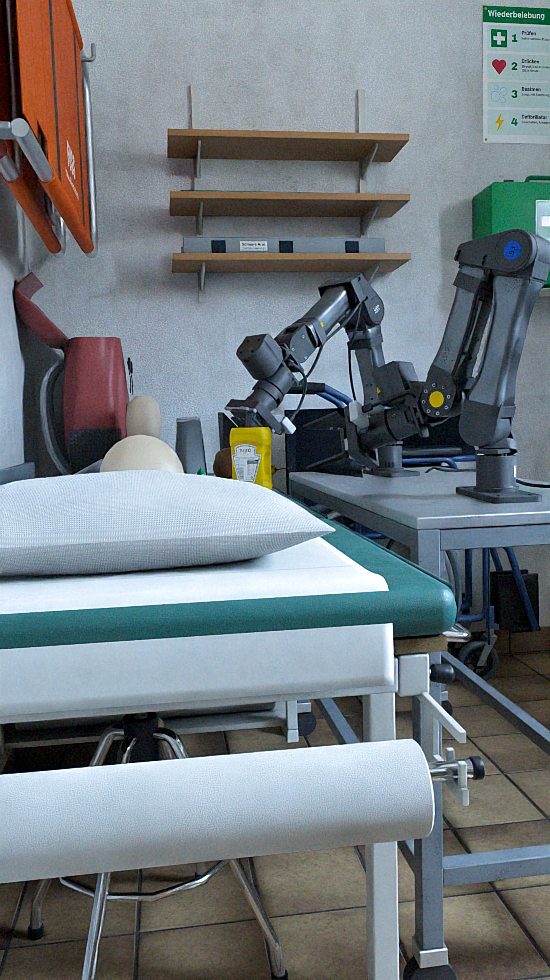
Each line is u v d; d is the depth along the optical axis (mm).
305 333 1497
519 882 1337
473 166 2463
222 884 1357
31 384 2277
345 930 1225
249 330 2409
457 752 1862
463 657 2303
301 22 2351
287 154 2315
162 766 606
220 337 2399
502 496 1124
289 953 1175
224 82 2335
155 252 2350
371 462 1338
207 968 1148
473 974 1120
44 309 2319
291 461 2275
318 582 710
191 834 576
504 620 2372
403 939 1199
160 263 2355
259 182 2375
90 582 758
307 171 2392
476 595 2591
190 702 687
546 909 1262
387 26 2388
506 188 2325
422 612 699
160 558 783
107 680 664
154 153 2324
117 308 2348
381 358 1687
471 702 2184
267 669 683
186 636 672
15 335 2055
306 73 2366
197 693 676
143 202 2332
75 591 705
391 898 850
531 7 2445
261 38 2339
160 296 2363
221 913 1277
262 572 783
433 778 633
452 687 2310
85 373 2064
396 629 700
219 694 679
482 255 1150
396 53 2398
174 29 2302
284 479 2466
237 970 1142
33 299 2312
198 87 2325
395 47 2396
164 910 1289
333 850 1453
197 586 705
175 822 575
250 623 678
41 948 1204
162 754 1218
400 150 2311
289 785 594
